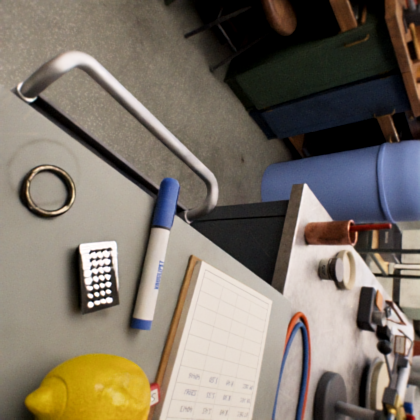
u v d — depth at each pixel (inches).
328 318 29.03
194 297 13.04
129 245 11.55
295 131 87.28
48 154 9.65
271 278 25.23
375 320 34.02
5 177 8.76
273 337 18.24
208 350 13.44
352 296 34.04
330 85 72.01
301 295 25.45
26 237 9.04
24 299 8.90
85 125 51.89
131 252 11.59
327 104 76.69
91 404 7.87
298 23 73.49
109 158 22.02
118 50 57.62
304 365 24.62
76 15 52.05
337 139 106.31
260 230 28.23
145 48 62.30
